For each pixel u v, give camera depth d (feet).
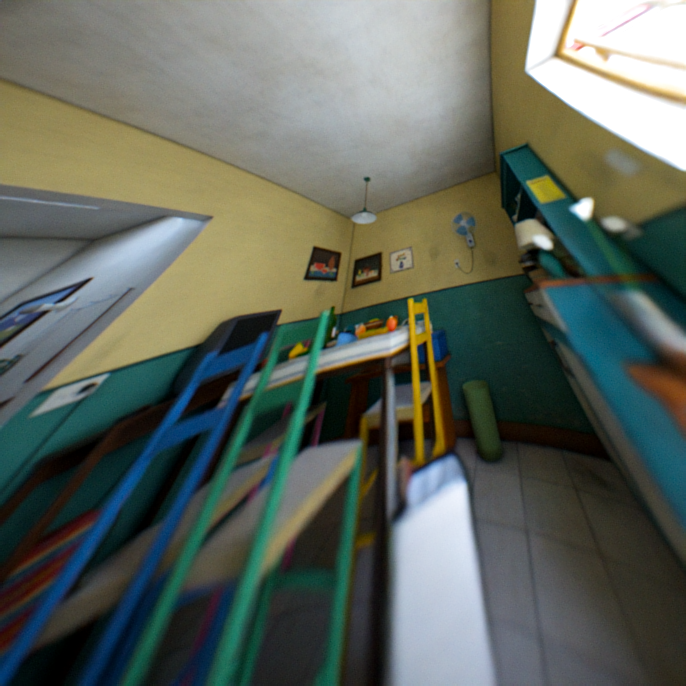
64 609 3.223
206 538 5.542
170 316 5.364
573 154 3.362
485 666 2.459
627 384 2.614
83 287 7.543
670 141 2.230
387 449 3.051
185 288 5.607
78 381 4.632
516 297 6.906
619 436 2.860
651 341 2.173
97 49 4.779
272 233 7.626
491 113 7.010
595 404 3.295
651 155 2.271
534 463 5.038
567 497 4.433
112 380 4.820
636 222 2.795
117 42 4.680
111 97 5.444
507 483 4.687
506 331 6.565
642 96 2.627
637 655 3.161
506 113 5.643
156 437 3.650
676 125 2.302
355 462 3.072
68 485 3.941
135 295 5.248
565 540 3.912
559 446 5.398
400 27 4.610
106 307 6.341
